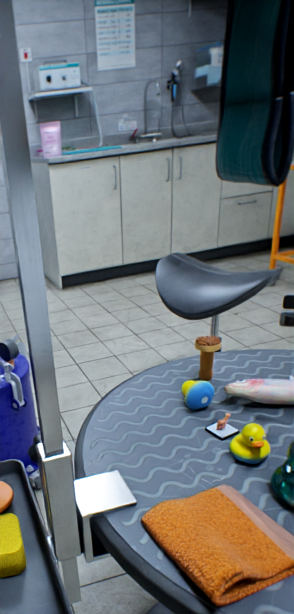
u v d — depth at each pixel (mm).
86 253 3338
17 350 1386
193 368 790
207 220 3453
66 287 3464
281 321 632
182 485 537
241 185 3396
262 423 627
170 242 3458
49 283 3616
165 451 597
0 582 515
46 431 466
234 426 628
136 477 559
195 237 3489
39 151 3363
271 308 2622
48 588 501
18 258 384
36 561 535
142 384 761
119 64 3382
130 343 2416
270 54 339
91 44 3288
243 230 3561
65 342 2528
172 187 3280
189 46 3446
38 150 3366
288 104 353
